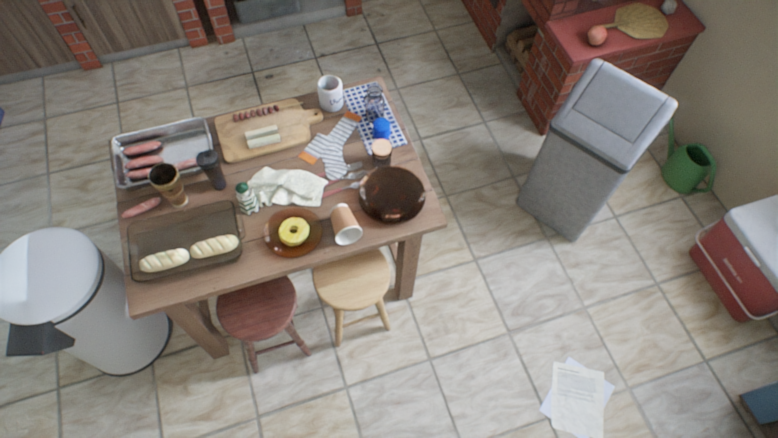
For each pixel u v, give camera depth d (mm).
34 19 2734
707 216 2670
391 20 3312
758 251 2168
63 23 2800
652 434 2183
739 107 2456
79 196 2683
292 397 2231
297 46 3198
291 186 1797
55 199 2673
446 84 3067
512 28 3061
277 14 3187
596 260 2548
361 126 1947
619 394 2254
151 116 2931
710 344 2360
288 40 3220
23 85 3023
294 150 1897
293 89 3036
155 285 1648
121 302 1916
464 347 2343
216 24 3066
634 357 2329
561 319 2406
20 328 1662
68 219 2621
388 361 2307
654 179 2771
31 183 2716
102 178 2736
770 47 2238
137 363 2211
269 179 1794
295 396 2233
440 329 2378
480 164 2805
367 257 2035
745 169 2518
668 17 2532
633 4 2565
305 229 1707
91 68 3073
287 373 2278
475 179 2760
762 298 2215
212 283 1653
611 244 2590
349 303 1945
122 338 2007
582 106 2048
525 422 2195
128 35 2971
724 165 2626
